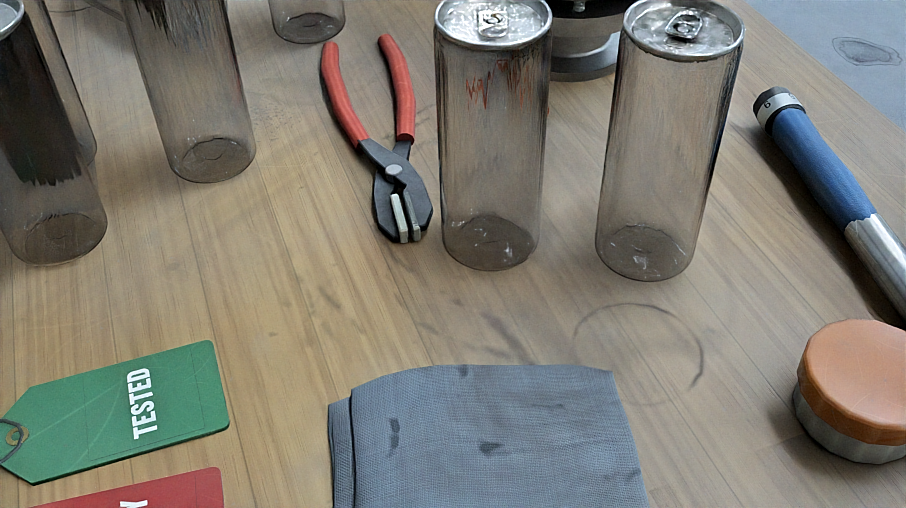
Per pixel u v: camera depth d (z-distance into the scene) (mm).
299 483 416
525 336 476
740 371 457
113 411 443
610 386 442
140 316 492
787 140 560
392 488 403
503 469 408
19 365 469
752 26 697
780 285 499
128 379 457
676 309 488
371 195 561
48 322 490
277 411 445
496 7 436
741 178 566
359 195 561
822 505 402
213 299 500
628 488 399
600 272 509
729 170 572
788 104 573
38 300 502
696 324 480
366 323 485
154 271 517
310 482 416
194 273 515
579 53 648
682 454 423
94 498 408
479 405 434
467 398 437
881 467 415
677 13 430
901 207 544
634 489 399
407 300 497
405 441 421
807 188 558
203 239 535
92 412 443
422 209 533
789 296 493
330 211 551
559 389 440
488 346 472
